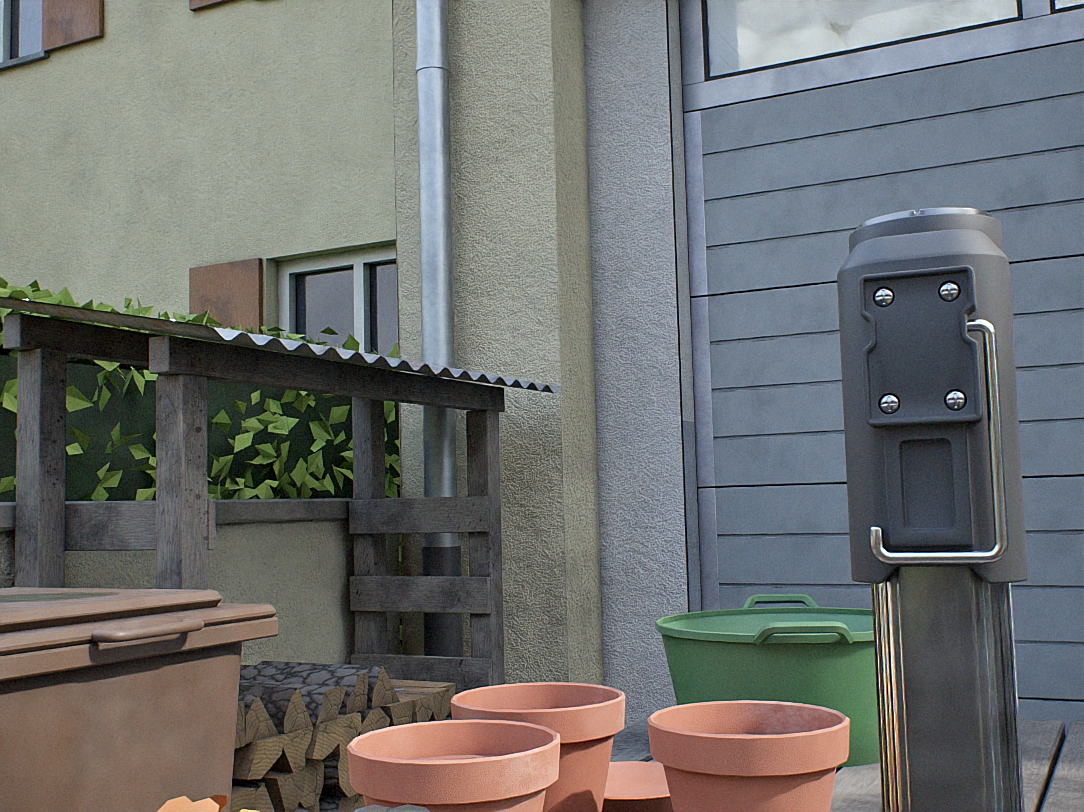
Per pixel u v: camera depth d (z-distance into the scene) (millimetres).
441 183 3121
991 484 268
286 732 2142
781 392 3088
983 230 291
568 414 3061
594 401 3211
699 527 3164
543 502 3032
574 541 3045
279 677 2434
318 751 2206
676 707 902
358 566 2964
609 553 3167
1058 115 2826
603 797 956
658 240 3163
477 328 3157
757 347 3126
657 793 1119
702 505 3164
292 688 2192
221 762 1574
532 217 3104
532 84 3131
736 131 3194
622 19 3256
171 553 1922
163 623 1462
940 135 2948
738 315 3156
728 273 3177
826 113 3084
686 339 3161
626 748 1354
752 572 3091
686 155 3254
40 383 2091
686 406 3128
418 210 3270
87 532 2095
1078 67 2813
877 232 296
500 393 2890
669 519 3096
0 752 1280
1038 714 2757
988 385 269
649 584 3109
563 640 2980
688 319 3185
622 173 3225
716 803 798
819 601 3006
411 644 3188
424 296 3102
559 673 2979
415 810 554
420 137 3143
